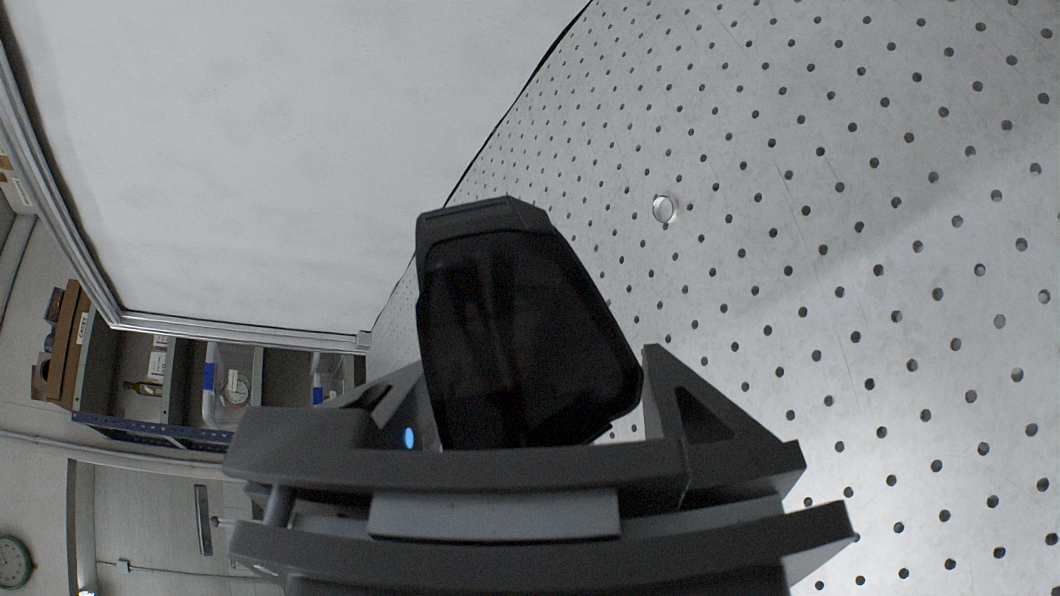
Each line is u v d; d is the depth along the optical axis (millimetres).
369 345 1140
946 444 138
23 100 299
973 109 131
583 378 117
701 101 295
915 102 160
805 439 208
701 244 290
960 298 142
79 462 1914
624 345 119
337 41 427
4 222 1090
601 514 64
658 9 336
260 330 1033
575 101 437
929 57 148
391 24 427
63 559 868
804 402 213
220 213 645
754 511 65
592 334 119
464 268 120
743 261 260
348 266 857
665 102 327
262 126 512
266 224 703
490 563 57
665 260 318
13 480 853
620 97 376
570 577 55
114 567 1925
